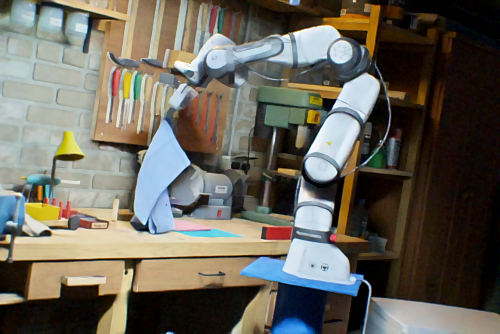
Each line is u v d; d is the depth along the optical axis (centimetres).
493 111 454.2
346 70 249.1
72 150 276.0
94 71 317.1
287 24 400.1
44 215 247.0
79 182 303.3
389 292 412.8
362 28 372.5
